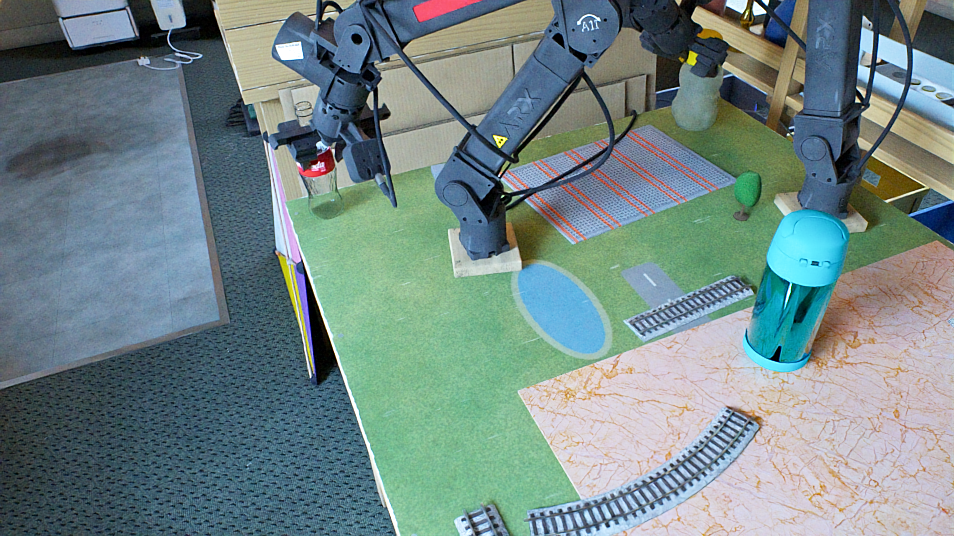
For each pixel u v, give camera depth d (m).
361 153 0.833
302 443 1.572
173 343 1.837
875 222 0.955
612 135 0.823
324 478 1.498
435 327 0.827
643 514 0.621
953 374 0.738
